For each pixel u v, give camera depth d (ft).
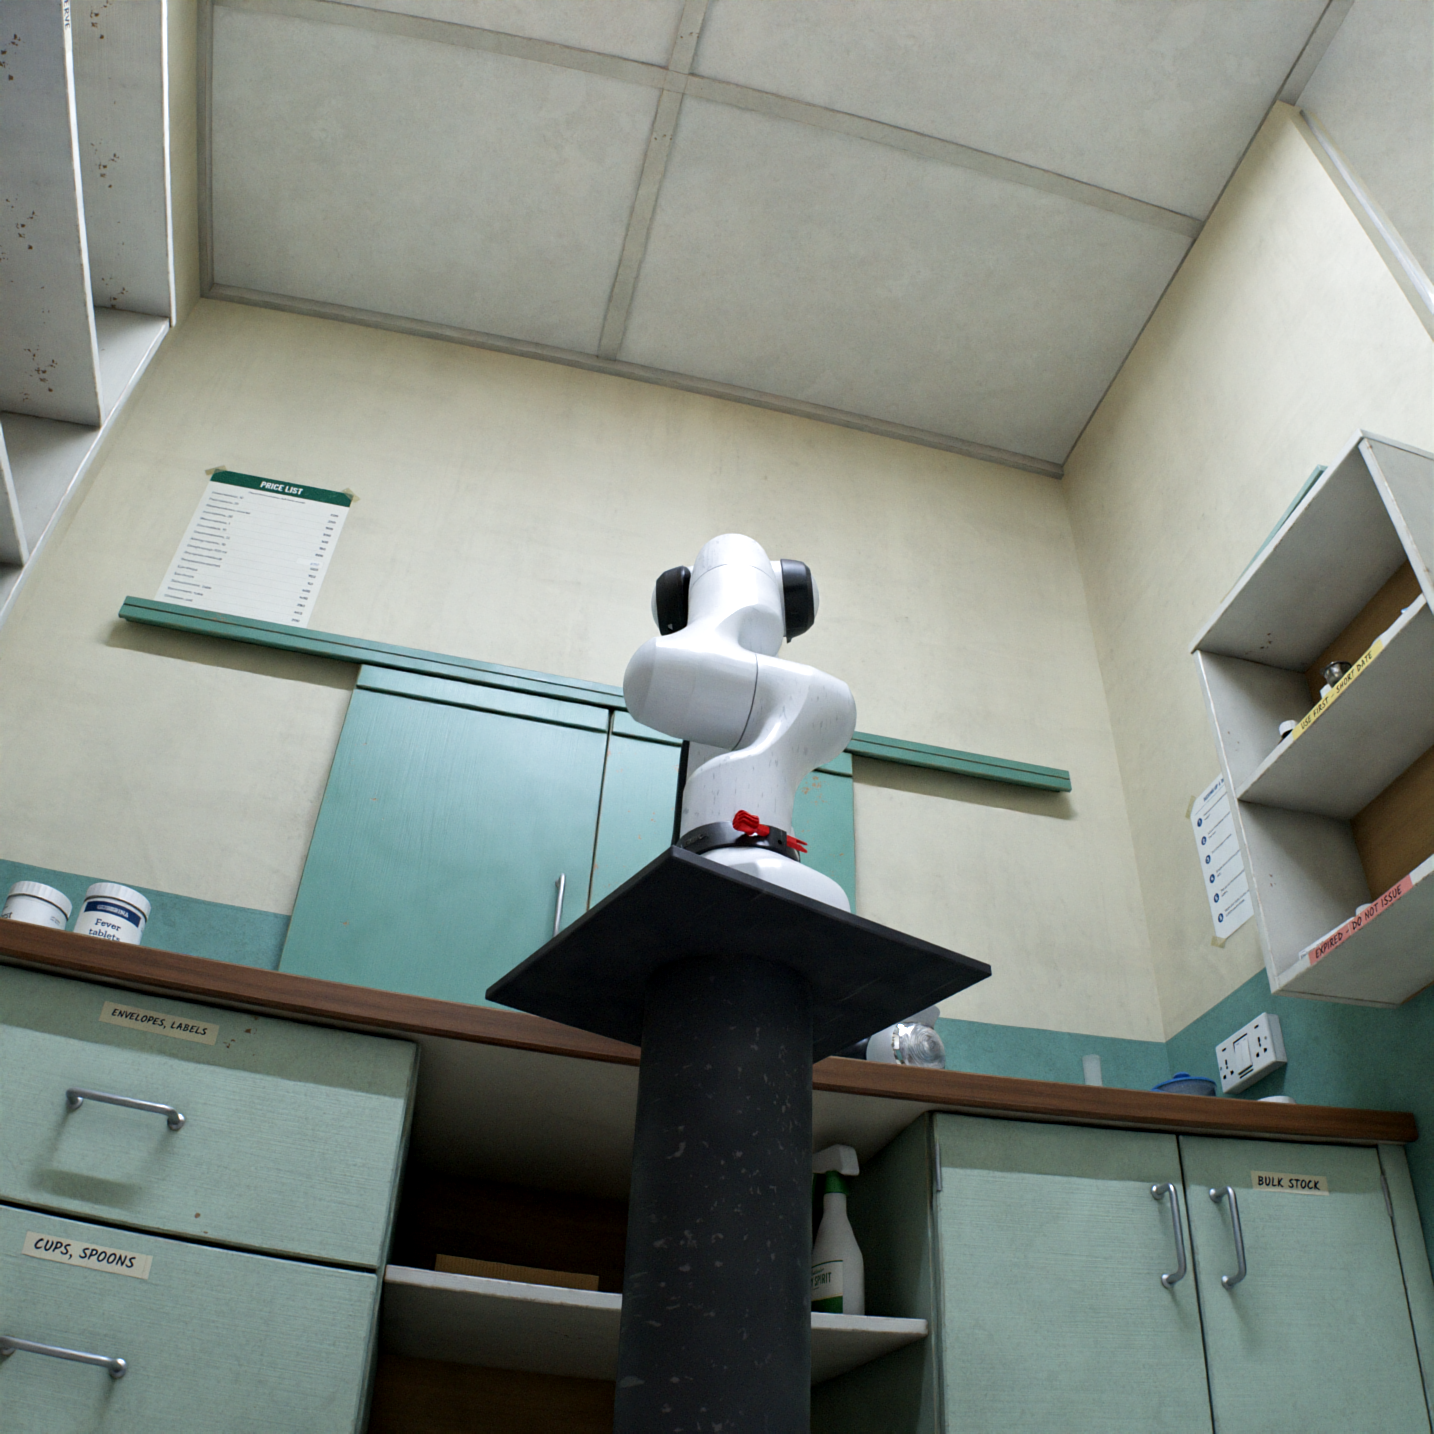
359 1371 3.632
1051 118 8.027
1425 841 5.392
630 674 4.316
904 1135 4.897
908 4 7.451
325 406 8.798
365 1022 4.274
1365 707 5.258
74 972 4.153
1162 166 8.245
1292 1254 4.657
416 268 9.178
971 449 10.273
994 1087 4.709
